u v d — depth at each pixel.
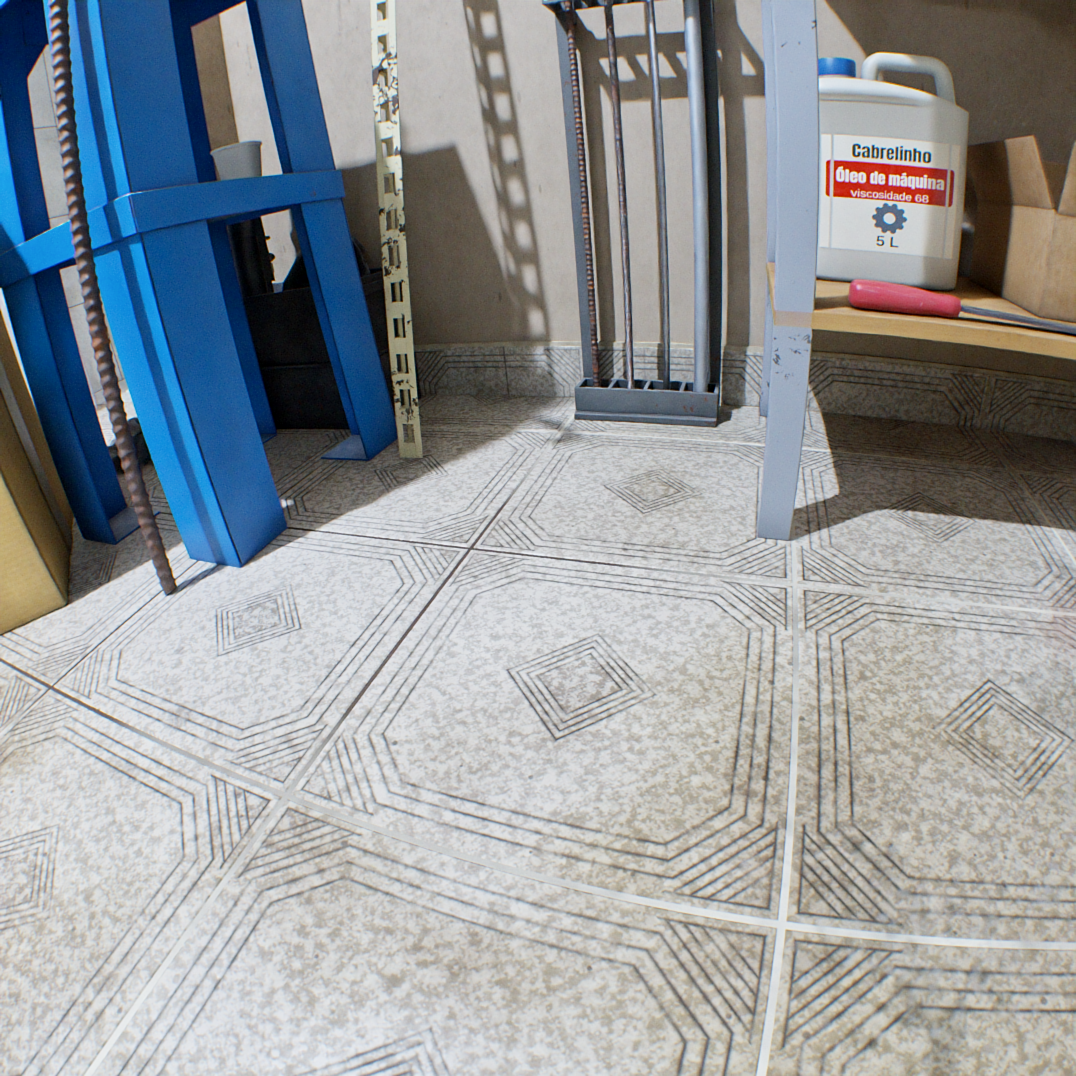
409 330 0.787
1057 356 0.411
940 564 0.543
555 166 0.841
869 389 0.859
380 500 0.771
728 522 0.648
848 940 0.269
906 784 0.347
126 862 0.340
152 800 0.387
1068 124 0.544
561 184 0.854
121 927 0.298
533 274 0.951
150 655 0.536
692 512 0.673
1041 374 0.742
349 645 0.530
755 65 0.668
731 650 0.480
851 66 0.512
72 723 0.457
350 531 0.709
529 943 0.295
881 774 0.357
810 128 0.397
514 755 0.413
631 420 0.916
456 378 1.096
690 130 0.693
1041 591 0.485
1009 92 0.557
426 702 0.464
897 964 0.250
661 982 0.268
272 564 0.661
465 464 0.840
